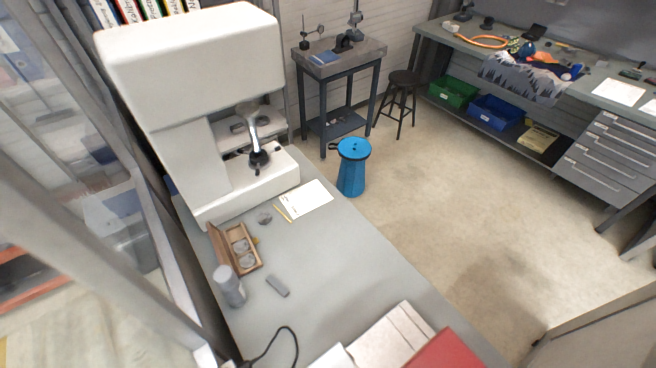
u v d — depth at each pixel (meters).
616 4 1.952
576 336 1.270
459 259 1.940
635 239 1.969
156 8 1.306
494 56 2.101
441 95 2.888
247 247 1.097
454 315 0.942
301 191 1.309
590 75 1.905
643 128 1.607
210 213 1.111
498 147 2.708
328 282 1.021
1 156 0.292
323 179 1.360
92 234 0.408
